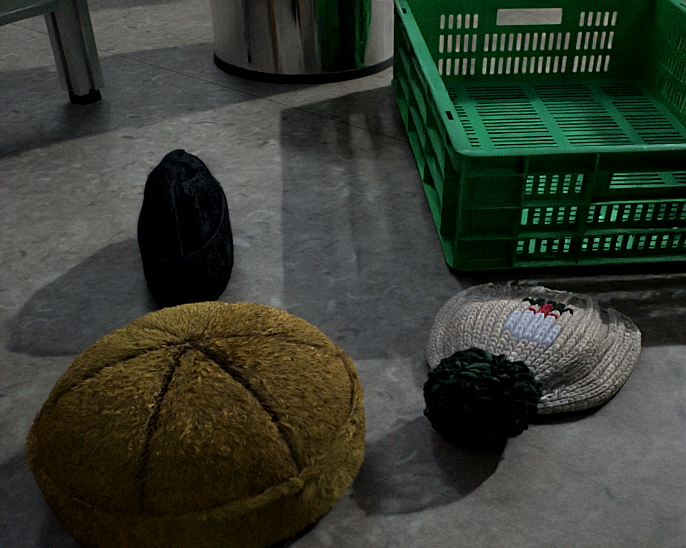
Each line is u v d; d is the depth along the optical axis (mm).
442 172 953
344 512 676
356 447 692
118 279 952
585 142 1213
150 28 1679
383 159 1183
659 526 656
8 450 736
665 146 852
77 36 1304
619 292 915
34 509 681
